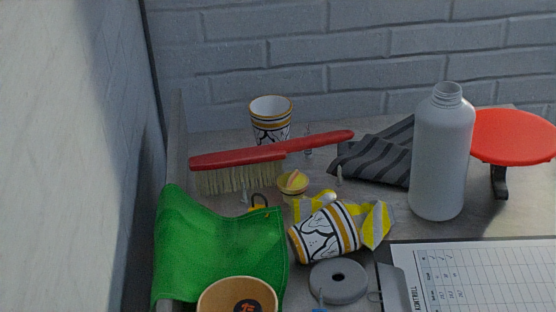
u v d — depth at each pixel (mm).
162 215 931
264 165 1140
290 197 1086
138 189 1120
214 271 893
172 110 1164
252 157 1108
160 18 1362
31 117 583
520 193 1095
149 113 1347
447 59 1489
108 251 842
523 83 1547
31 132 579
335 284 927
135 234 1049
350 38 1433
